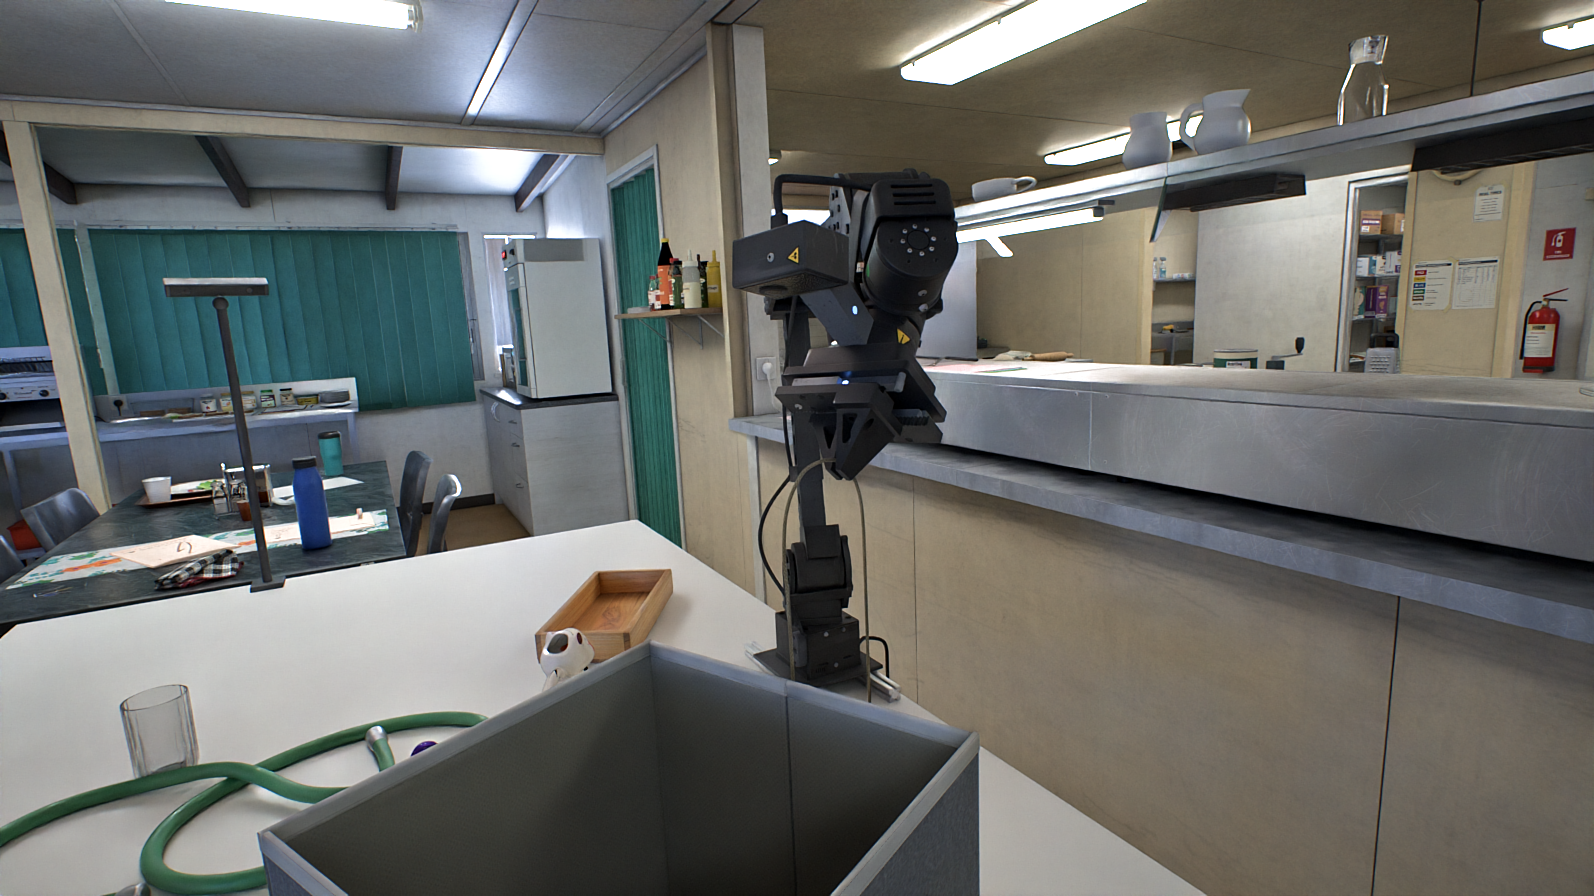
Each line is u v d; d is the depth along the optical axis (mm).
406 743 1010
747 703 541
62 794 932
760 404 3077
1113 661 1677
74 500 2741
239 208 5015
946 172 6146
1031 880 716
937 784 399
